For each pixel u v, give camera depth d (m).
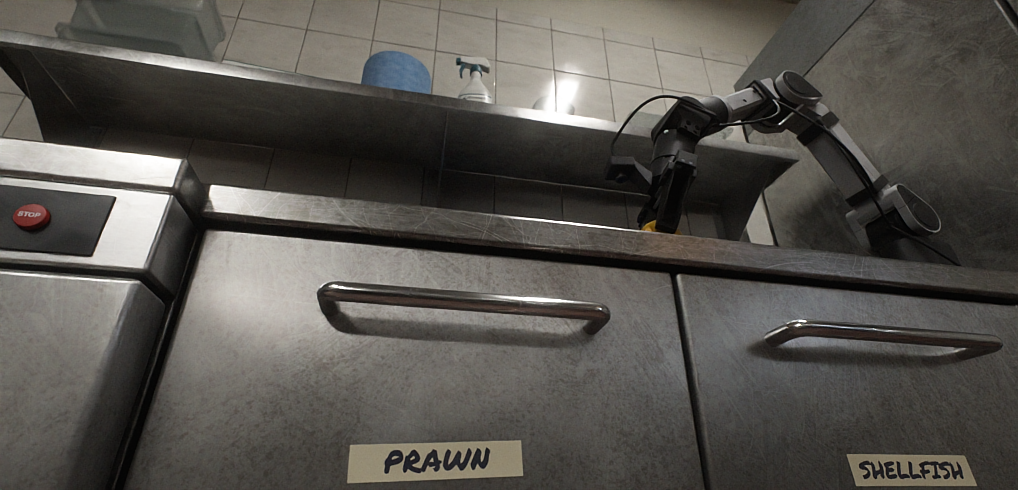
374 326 0.474
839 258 0.621
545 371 0.489
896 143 1.179
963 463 0.538
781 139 1.562
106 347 0.375
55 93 1.145
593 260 0.562
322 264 0.491
